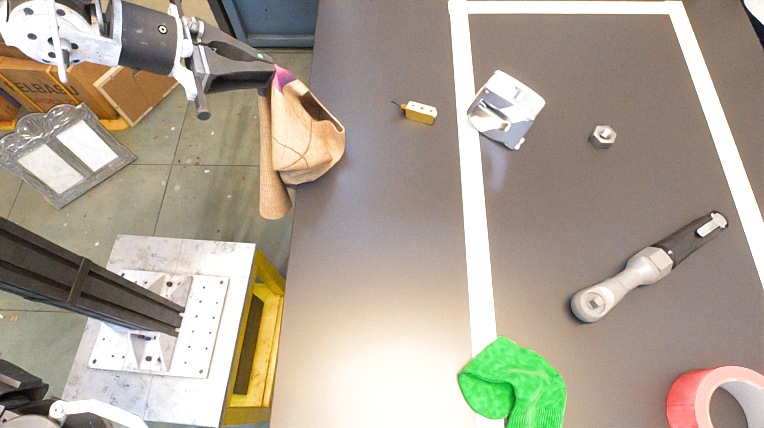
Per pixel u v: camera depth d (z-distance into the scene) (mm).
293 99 510
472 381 485
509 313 523
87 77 1482
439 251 558
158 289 839
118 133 1615
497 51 698
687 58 684
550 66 683
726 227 537
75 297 545
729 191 584
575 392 484
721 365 492
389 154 620
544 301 528
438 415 478
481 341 510
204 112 371
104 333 825
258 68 441
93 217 1470
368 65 691
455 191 593
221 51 441
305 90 500
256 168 1537
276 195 610
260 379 1099
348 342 513
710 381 439
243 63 431
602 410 476
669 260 507
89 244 1429
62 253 521
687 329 510
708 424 422
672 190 587
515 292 533
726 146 614
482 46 703
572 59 688
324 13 743
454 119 643
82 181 1479
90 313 616
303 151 521
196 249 904
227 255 897
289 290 540
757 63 678
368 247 562
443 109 652
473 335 513
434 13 737
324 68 690
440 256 555
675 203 579
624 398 480
